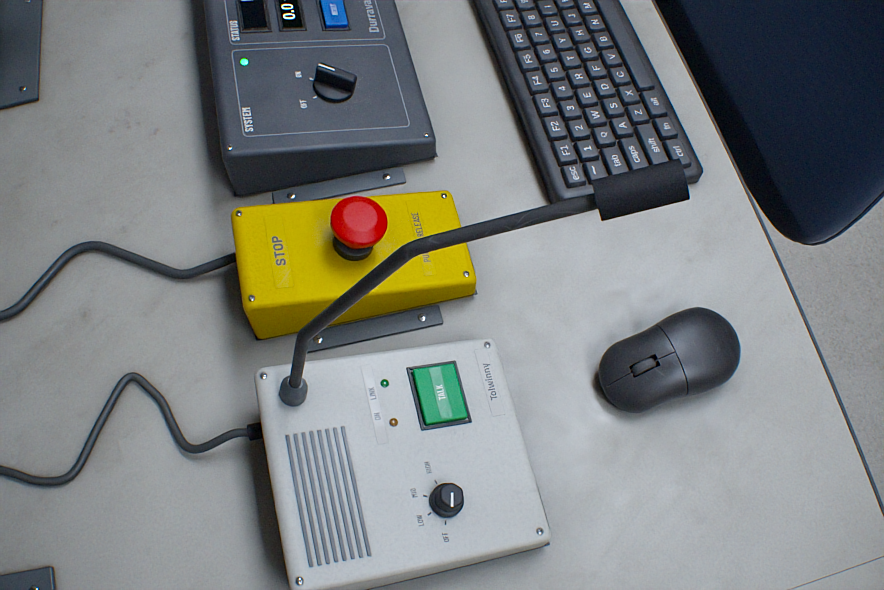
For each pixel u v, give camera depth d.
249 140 0.632
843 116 0.669
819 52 0.680
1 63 0.732
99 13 0.767
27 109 0.716
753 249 0.669
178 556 0.554
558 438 0.597
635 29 0.770
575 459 0.591
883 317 1.466
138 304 0.635
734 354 0.598
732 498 0.580
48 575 0.538
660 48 0.760
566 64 0.718
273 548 0.558
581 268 0.657
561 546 0.564
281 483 0.513
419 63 0.744
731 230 0.676
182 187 0.681
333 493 0.518
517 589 0.551
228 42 0.673
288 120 0.649
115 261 0.650
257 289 0.575
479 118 0.718
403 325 0.629
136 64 0.739
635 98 0.707
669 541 0.566
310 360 0.618
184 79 0.731
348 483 0.523
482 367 0.582
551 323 0.636
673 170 0.353
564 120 0.695
